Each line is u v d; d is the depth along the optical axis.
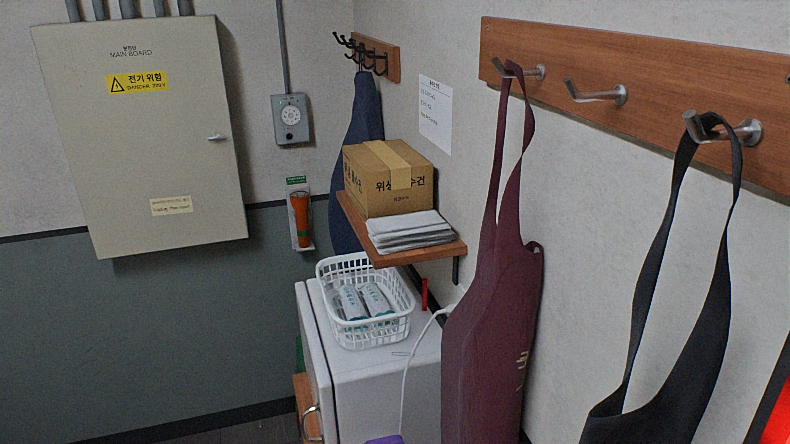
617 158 0.568
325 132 1.843
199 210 1.688
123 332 1.931
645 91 0.489
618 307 0.603
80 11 1.467
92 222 1.599
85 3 1.462
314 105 1.790
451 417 1.025
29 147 1.574
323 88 1.775
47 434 2.016
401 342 1.123
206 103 1.555
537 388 0.828
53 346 1.869
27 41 1.457
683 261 0.496
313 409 1.065
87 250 1.762
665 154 0.499
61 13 1.454
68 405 1.990
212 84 1.538
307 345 1.178
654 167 0.516
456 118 0.991
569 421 0.745
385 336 1.099
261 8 1.611
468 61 0.902
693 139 0.373
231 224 1.741
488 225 0.773
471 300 0.856
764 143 0.379
